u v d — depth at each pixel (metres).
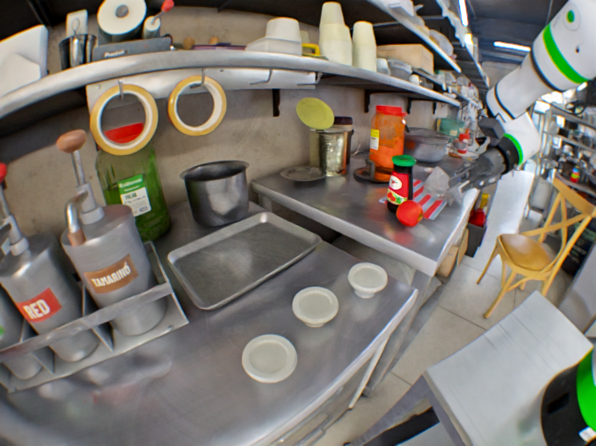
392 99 1.420
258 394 0.216
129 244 0.246
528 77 0.274
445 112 2.371
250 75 0.396
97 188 0.520
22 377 0.108
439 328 1.114
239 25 0.631
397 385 0.851
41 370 0.146
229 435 0.165
